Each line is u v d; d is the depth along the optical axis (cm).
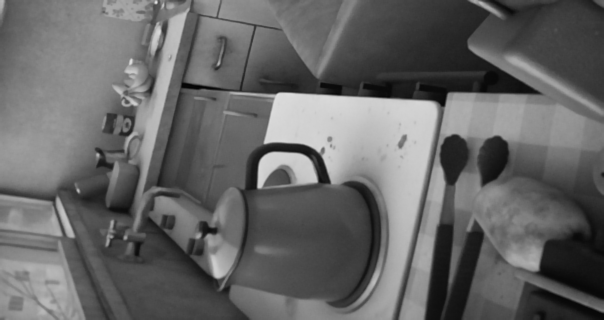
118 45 260.9
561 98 16.0
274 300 105.1
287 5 183.6
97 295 127.3
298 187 87.8
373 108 94.5
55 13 256.2
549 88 15.4
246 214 81.8
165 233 182.1
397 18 148.3
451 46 152.8
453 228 68.5
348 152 97.5
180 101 216.2
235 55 220.8
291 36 170.8
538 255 50.5
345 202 85.3
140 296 126.4
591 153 56.1
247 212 82.1
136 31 263.3
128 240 154.2
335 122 103.9
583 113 16.5
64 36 256.1
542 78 14.9
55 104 252.2
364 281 82.0
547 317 43.3
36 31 253.6
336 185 89.7
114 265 147.3
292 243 80.9
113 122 245.7
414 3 147.4
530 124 64.1
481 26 17.5
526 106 65.3
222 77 218.9
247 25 223.0
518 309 47.2
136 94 229.8
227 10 221.9
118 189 214.8
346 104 102.3
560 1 14.8
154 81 234.6
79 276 138.8
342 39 149.0
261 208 83.2
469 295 64.2
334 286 81.7
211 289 139.6
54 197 247.9
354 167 94.6
